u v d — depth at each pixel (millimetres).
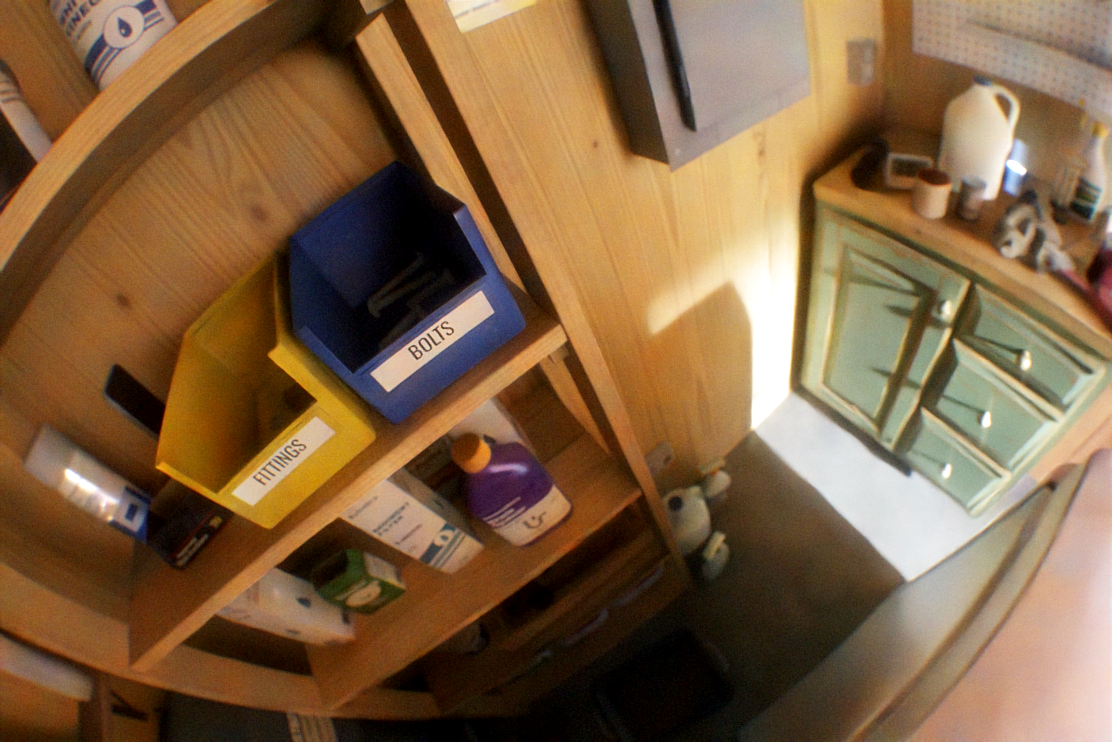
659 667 1135
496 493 500
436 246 521
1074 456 795
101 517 324
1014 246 547
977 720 220
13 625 155
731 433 1429
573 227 659
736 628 1138
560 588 897
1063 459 840
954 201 698
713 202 793
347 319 440
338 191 446
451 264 484
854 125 916
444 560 589
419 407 360
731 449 1507
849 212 839
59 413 327
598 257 718
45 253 182
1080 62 347
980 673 246
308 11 211
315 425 308
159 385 415
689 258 842
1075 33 345
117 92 116
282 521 332
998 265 573
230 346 429
